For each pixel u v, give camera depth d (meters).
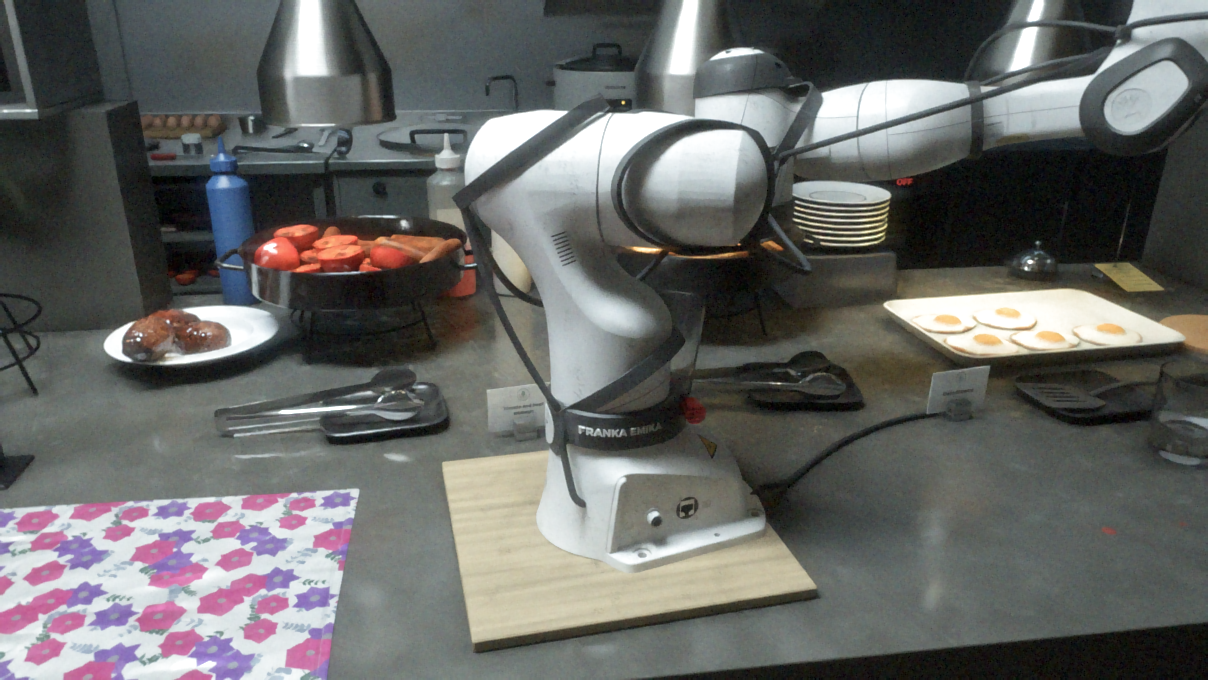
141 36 3.367
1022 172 3.262
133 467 0.989
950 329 1.384
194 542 0.855
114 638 0.728
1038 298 1.520
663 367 0.790
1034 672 0.754
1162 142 0.837
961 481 0.977
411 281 1.211
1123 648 0.759
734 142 0.697
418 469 0.991
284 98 1.130
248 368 1.249
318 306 1.186
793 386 1.139
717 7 1.195
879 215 1.513
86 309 1.370
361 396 1.147
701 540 0.829
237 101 3.501
